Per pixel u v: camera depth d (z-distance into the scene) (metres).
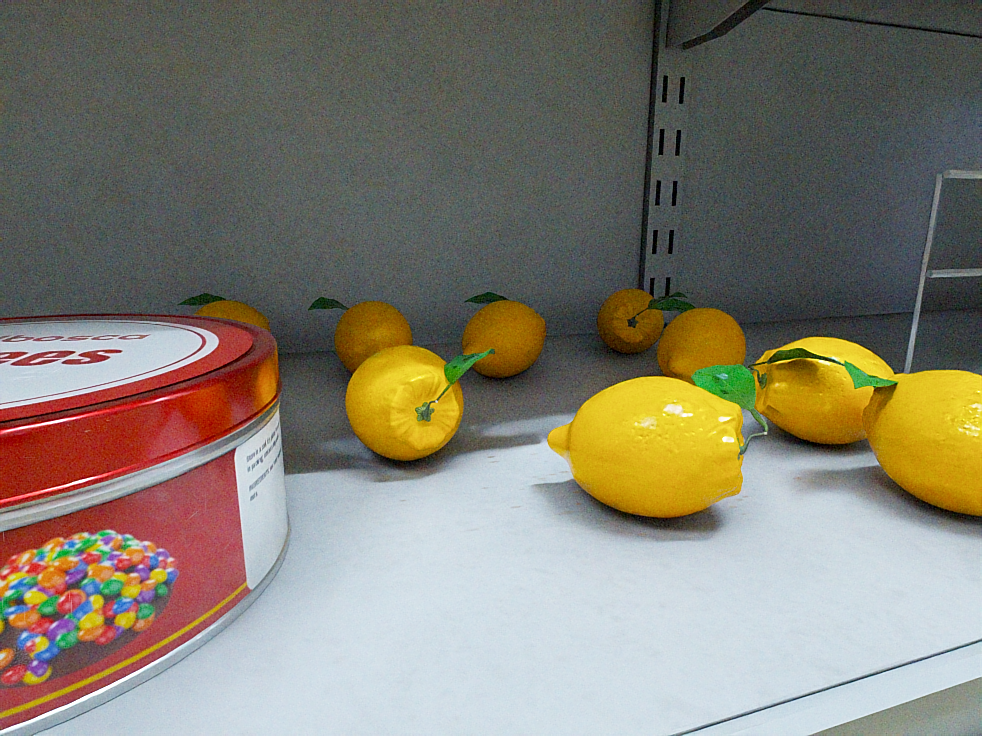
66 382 0.179
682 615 0.203
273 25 0.516
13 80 0.469
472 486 0.297
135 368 0.195
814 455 0.337
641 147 0.650
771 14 0.665
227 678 0.175
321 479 0.305
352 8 0.533
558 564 0.232
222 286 0.549
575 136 0.624
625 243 0.670
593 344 0.614
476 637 0.192
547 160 0.620
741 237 0.717
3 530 0.145
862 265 0.787
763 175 0.708
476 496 0.287
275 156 0.539
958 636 0.194
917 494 0.271
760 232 0.724
